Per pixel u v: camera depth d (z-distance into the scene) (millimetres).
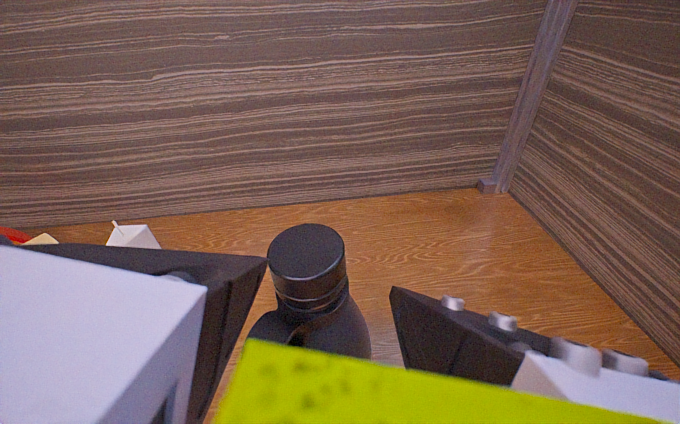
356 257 524
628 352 370
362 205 648
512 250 518
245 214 644
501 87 539
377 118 555
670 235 348
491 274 479
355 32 464
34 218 625
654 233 365
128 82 480
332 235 170
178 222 634
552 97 505
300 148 579
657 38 343
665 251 355
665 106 341
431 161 624
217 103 512
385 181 646
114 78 474
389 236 564
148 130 531
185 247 569
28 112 494
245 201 646
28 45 437
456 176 654
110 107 501
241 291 64
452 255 516
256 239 577
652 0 344
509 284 461
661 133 348
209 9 430
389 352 386
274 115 534
